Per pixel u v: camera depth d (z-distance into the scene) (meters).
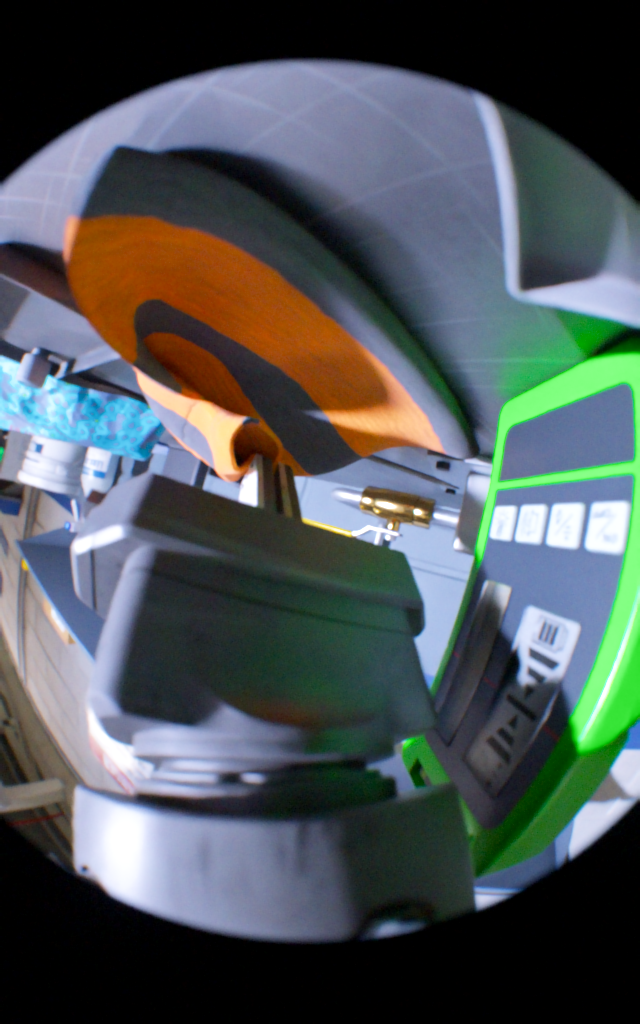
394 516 0.286
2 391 0.210
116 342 0.076
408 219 0.053
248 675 0.058
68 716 1.008
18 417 0.242
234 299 0.091
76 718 0.965
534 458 0.095
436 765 0.088
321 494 0.601
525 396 0.105
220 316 0.104
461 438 0.150
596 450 0.066
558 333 0.069
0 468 0.875
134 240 0.051
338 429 0.176
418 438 0.167
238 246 0.060
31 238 0.061
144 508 0.074
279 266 0.067
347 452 0.190
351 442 0.183
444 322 0.088
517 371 0.097
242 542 0.082
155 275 0.077
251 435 0.155
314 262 0.066
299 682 0.062
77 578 0.076
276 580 0.081
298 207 0.057
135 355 0.086
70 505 1.135
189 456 0.478
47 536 0.865
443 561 0.482
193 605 0.064
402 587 0.099
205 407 0.142
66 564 0.788
